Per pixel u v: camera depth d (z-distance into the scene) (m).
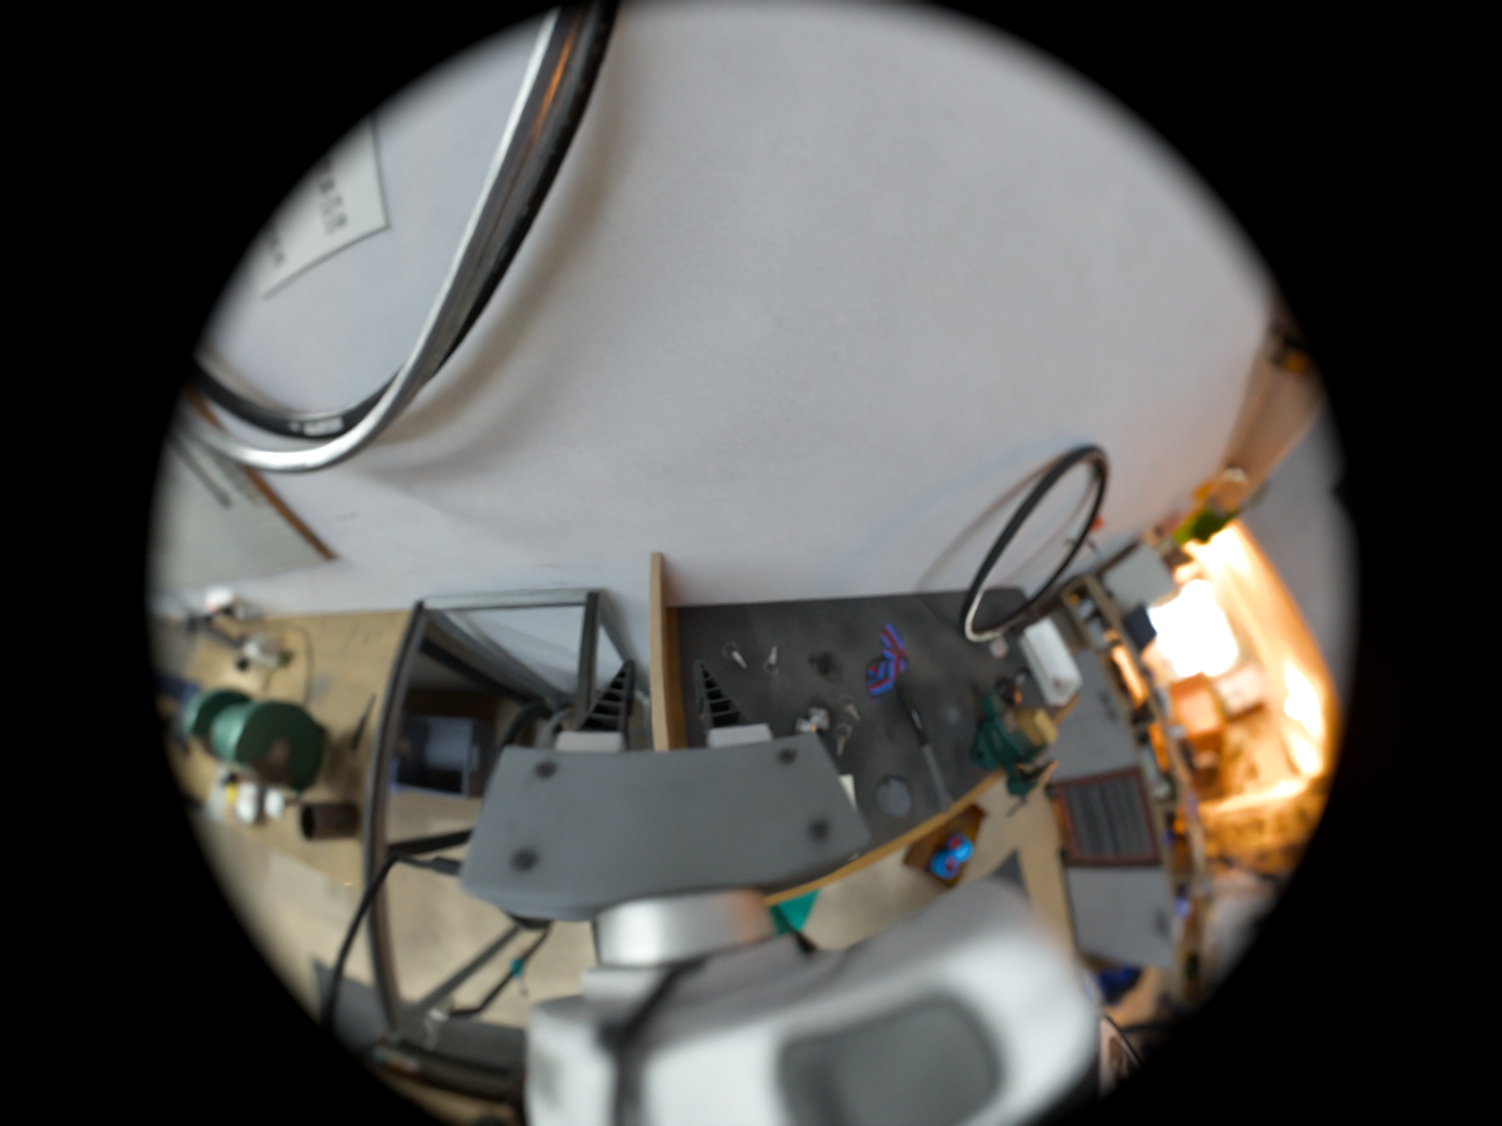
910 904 0.854
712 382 0.261
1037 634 0.906
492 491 0.289
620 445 0.300
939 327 0.217
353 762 0.203
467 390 0.179
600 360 0.212
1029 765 0.424
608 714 0.125
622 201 0.098
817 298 0.196
